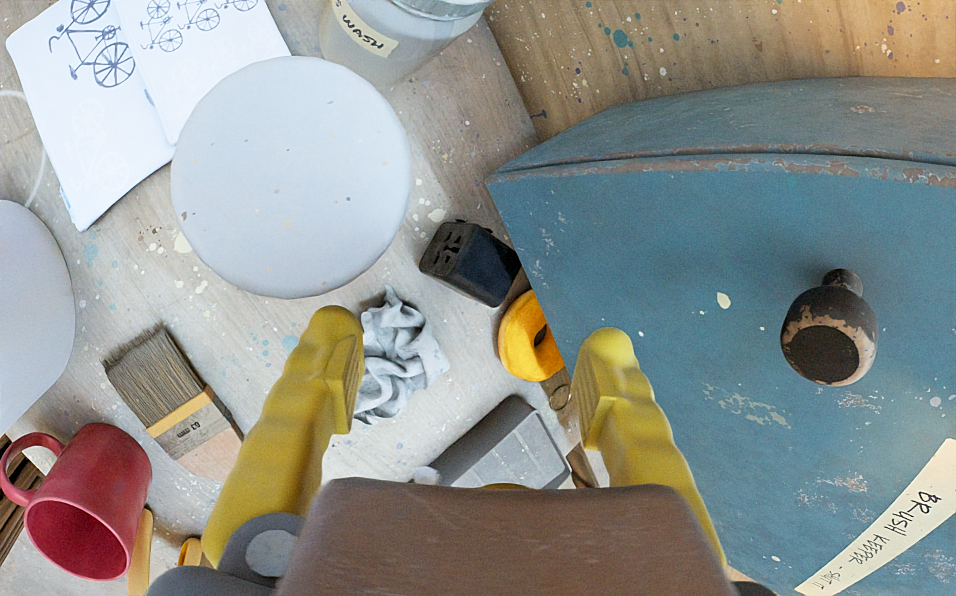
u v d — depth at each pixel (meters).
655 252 0.135
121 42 0.134
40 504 0.098
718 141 0.101
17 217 0.106
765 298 0.102
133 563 0.143
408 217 0.290
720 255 0.109
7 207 0.101
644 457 0.074
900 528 0.071
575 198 0.154
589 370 0.114
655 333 0.164
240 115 0.063
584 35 0.226
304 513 0.059
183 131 0.057
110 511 0.124
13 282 0.091
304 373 0.095
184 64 0.162
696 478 0.209
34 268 0.112
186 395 0.205
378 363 0.273
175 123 0.168
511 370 0.350
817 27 0.105
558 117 0.304
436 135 0.288
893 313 0.061
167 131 0.167
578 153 0.159
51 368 0.129
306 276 0.079
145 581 0.136
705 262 0.116
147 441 0.199
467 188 0.314
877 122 0.063
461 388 0.354
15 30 0.077
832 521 0.111
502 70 0.306
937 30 0.051
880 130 0.059
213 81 0.177
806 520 0.129
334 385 0.092
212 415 0.216
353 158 0.079
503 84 0.310
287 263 0.076
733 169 0.088
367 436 0.308
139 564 0.144
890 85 0.078
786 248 0.086
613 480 0.081
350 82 0.074
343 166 0.078
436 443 0.351
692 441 0.189
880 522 0.081
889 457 0.074
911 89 0.067
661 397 0.191
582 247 0.171
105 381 0.176
